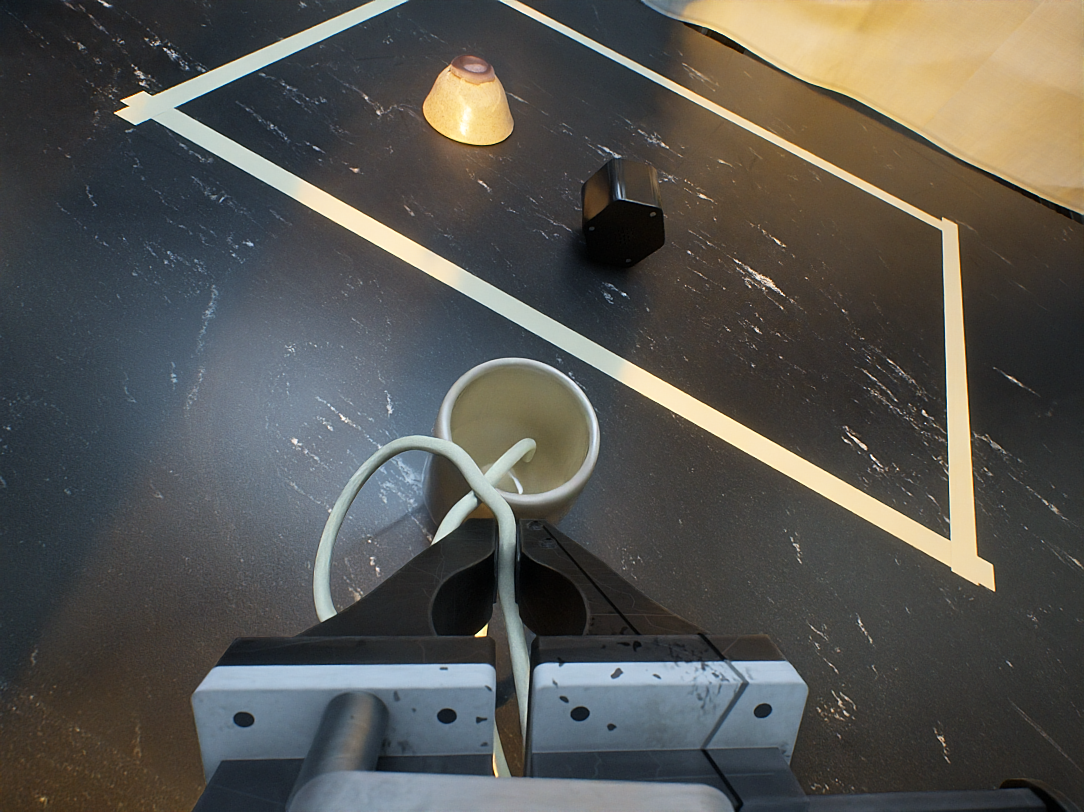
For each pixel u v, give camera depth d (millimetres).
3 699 161
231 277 263
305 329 257
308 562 202
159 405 221
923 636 250
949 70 531
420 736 68
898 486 297
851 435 309
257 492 211
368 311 272
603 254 330
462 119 359
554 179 373
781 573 249
